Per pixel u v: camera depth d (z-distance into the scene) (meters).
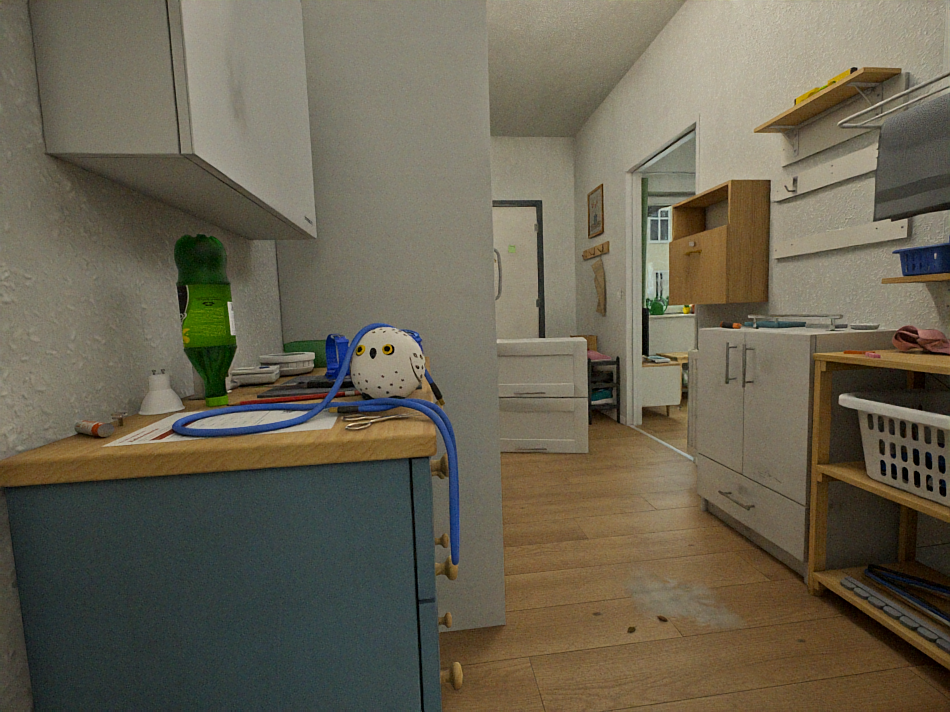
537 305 4.641
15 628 0.410
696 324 2.608
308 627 0.436
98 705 0.418
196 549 0.417
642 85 3.110
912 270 1.323
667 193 4.796
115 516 0.405
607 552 1.737
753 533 1.771
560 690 1.114
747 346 1.695
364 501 0.432
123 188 0.587
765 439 1.625
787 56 1.892
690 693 1.092
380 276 1.223
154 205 0.654
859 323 1.631
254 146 0.660
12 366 0.419
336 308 1.216
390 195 1.209
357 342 0.560
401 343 0.558
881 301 1.549
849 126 1.272
